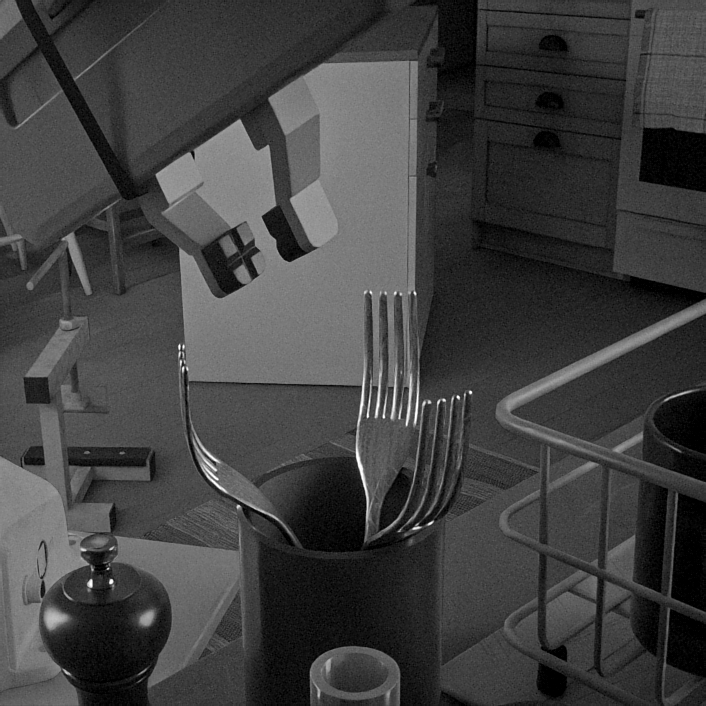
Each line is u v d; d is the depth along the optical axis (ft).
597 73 12.644
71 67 1.465
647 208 12.428
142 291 14.092
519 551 2.379
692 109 11.558
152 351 12.461
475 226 14.522
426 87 11.150
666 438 1.748
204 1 1.298
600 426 10.306
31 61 1.500
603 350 1.991
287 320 11.234
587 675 1.851
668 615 1.707
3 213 15.592
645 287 13.089
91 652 1.608
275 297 11.175
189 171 1.520
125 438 10.726
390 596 1.631
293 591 1.642
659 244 12.471
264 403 11.171
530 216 13.769
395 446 1.804
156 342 12.671
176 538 9.122
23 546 2.650
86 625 1.609
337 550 1.895
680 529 1.757
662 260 12.496
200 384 11.645
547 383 1.904
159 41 1.358
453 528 2.471
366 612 1.631
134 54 1.387
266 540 1.648
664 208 12.287
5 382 12.013
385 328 1.815
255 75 1.300
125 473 10.003
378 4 1.181
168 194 1.492
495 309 12.839
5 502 2.601
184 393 1.612
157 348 12.524
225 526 9.230
